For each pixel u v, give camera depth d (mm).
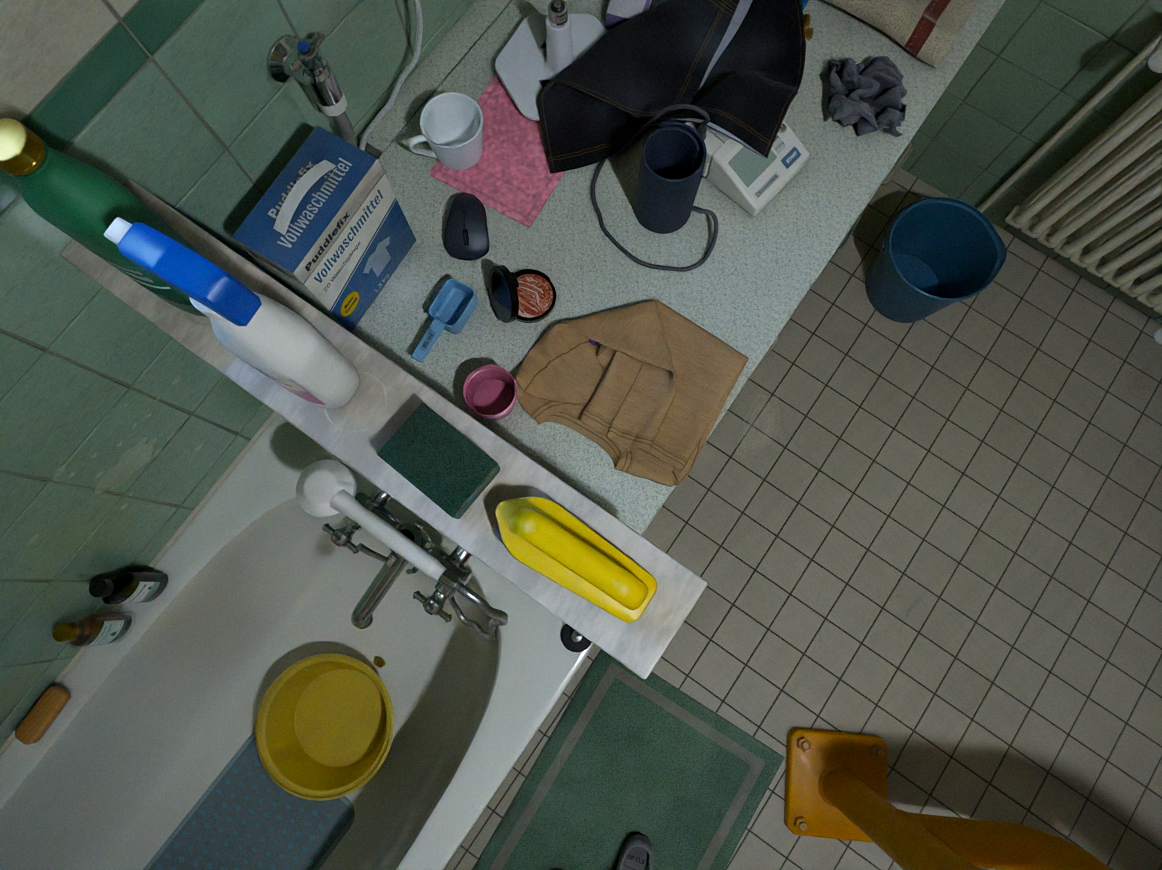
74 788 1350
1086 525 1843
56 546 1021
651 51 1044
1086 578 1816
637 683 1756
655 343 967
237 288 489
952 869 1112
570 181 1045
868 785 1683
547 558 653
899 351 1937
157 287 663
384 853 1505
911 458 1878
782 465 1873
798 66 1058
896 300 1835
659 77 1059
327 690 1624
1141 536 1838
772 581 1814
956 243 1863
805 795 1679
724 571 1817
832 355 1934
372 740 1602
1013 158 1796
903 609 1799
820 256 1022
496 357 990
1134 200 1548
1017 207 1811
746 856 1683
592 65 1020
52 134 674
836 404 1907
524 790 1706
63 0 615
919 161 1986
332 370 650
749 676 1765
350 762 1593
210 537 1276
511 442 966
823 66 1086
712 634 1786
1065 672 1769
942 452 1881
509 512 661
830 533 1837
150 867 1550
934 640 1784
